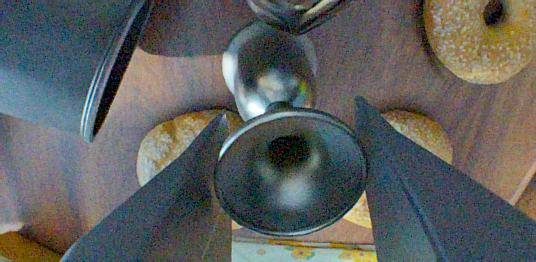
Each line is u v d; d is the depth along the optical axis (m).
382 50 0.182
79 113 0.108
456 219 0.051
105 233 0.062
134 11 0.105
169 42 0.171
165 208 0.068
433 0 0.153
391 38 0.179
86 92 0.103
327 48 0.180
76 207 0.222
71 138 0.194
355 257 0.261
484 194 0.054
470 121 0.210
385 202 0.077
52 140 0.193
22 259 0.209
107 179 0.211
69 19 0.094
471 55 0.158
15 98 0.097
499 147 0.224
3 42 0.085
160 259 0.061
